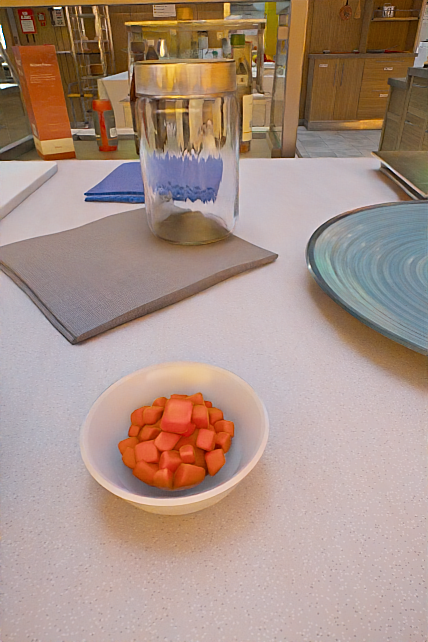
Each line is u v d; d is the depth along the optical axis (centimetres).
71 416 22.4
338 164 66.6
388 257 36.1
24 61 84.8
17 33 581.9
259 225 45.2
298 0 63.0
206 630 14.2
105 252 37.2
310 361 25.9
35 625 14.4
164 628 14.2
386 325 25.5
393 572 15.6
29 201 53.5
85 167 67.8
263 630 14.2
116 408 19.8
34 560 16.2
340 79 560.8
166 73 30.4
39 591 15.3
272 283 34.4
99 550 16.5
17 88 366.2
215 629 14.2
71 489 18.8
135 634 14.1
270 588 15.2
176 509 15.4
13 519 17.6
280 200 52.1
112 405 19.6
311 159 69.7
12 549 16.6
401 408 22.5
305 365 25.6
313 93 571.0
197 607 14.8
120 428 19.8
